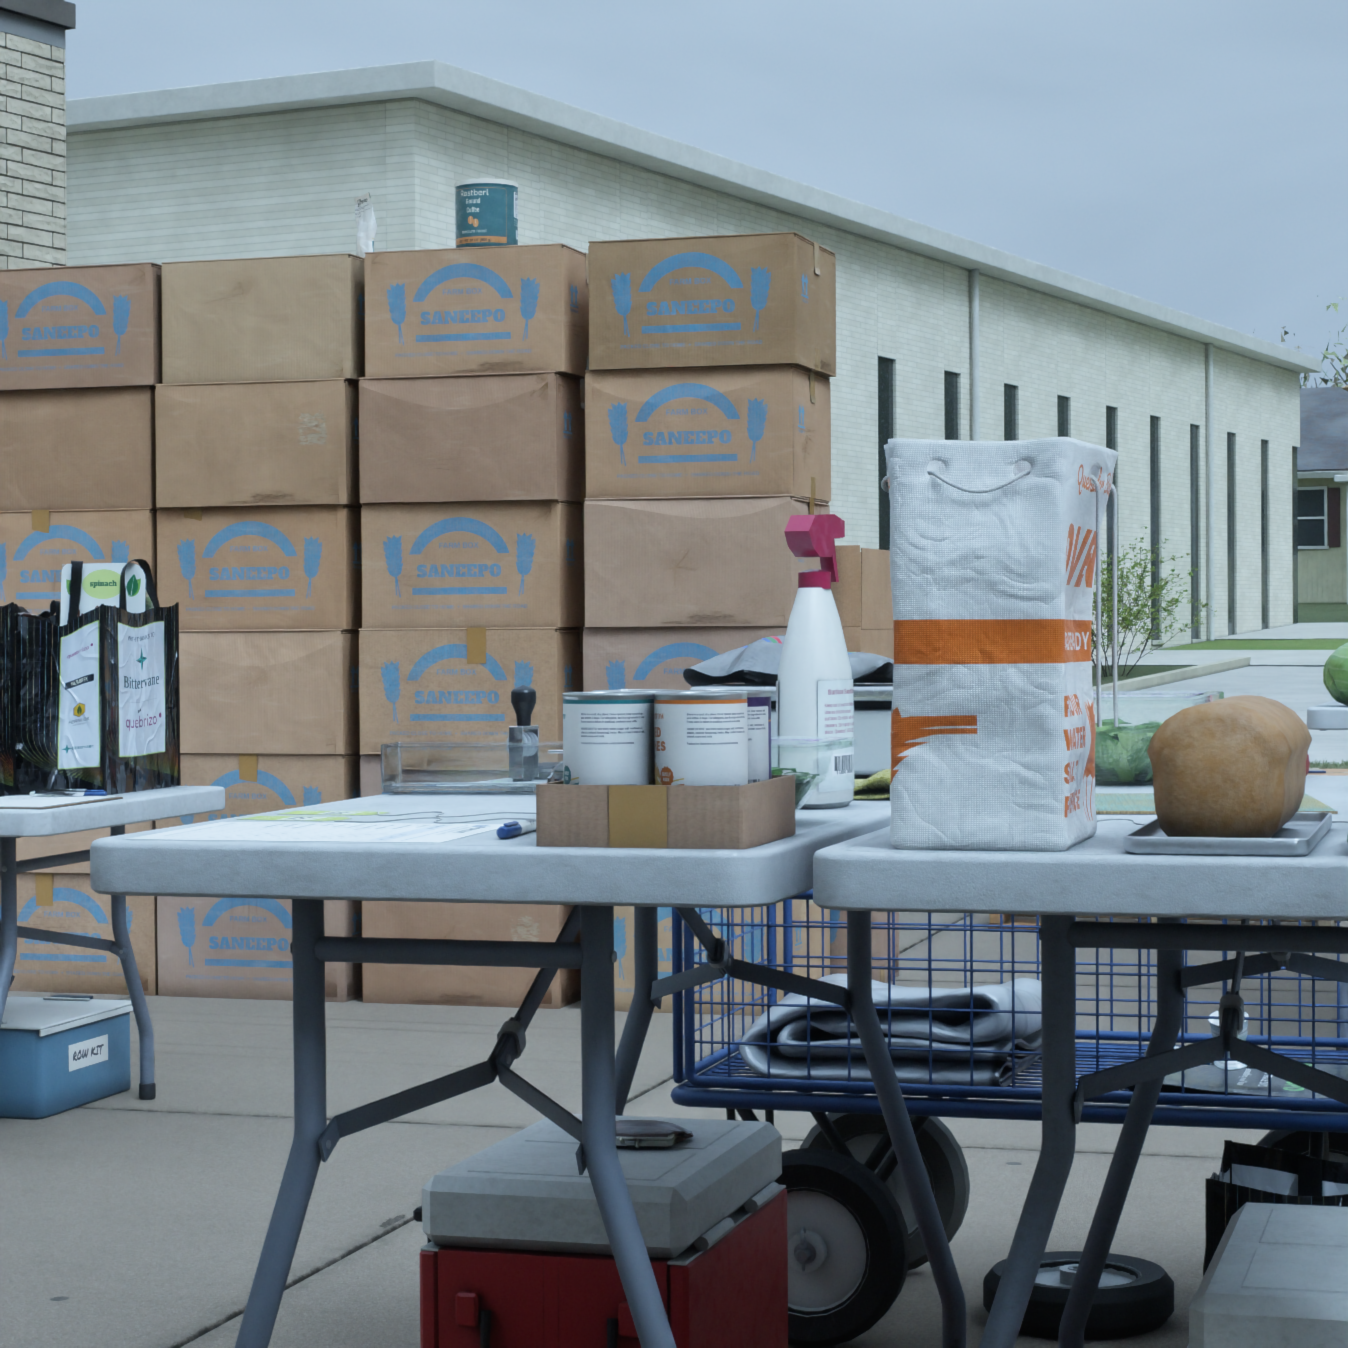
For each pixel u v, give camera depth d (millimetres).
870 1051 3340
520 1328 2939
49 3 12342
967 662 2241
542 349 6863
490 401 6884
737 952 6757
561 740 6893
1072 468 2235
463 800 2946
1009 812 2237
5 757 5313
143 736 5484
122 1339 3707
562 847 2310
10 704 5330
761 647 3227
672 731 2304
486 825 2564
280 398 7037
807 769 2753
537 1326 2934
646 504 6783
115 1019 5661
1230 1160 3095
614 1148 2390
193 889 2384
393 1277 4055
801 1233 3604
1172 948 2348
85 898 7238
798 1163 3626
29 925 7282
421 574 6963
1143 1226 4357
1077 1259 3854
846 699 2788
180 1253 4218
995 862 2197
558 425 6857
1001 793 2239
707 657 6755
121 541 7173
